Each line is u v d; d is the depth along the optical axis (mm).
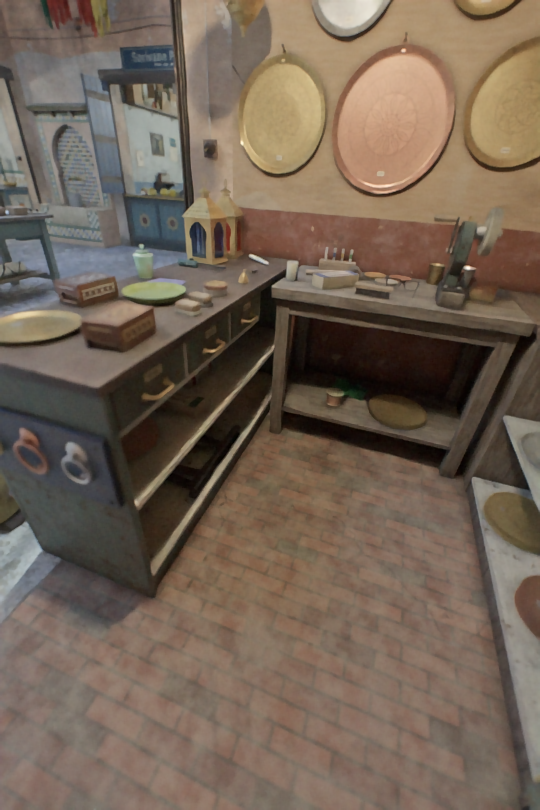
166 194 6118
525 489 1489
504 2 1192
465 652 1039
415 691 952
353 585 1196
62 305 1058
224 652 1008
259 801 769
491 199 1475
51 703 892
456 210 1533
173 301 1126
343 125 1511
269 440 1842
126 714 882
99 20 4277
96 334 790
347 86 1432
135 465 1051
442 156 1458
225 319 1175
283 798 775
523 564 1186
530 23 1205
